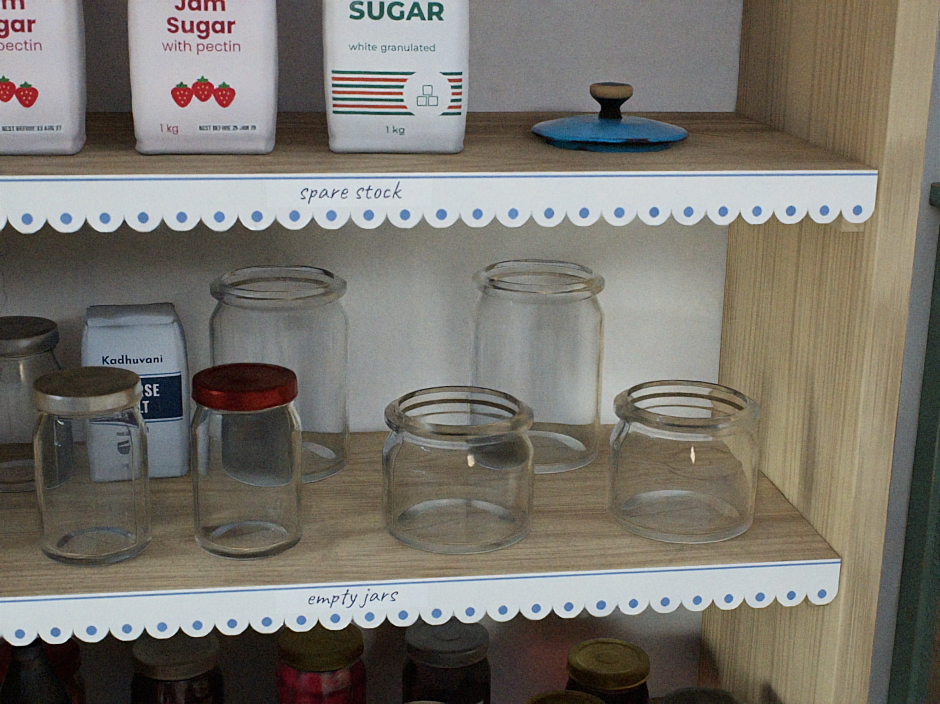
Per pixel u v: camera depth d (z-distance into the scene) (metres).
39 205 0.873
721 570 1.009
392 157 0.956
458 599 0.986
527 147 1.009
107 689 1.292
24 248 1.176
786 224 1.115
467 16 0.950
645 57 1.205
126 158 0.933
